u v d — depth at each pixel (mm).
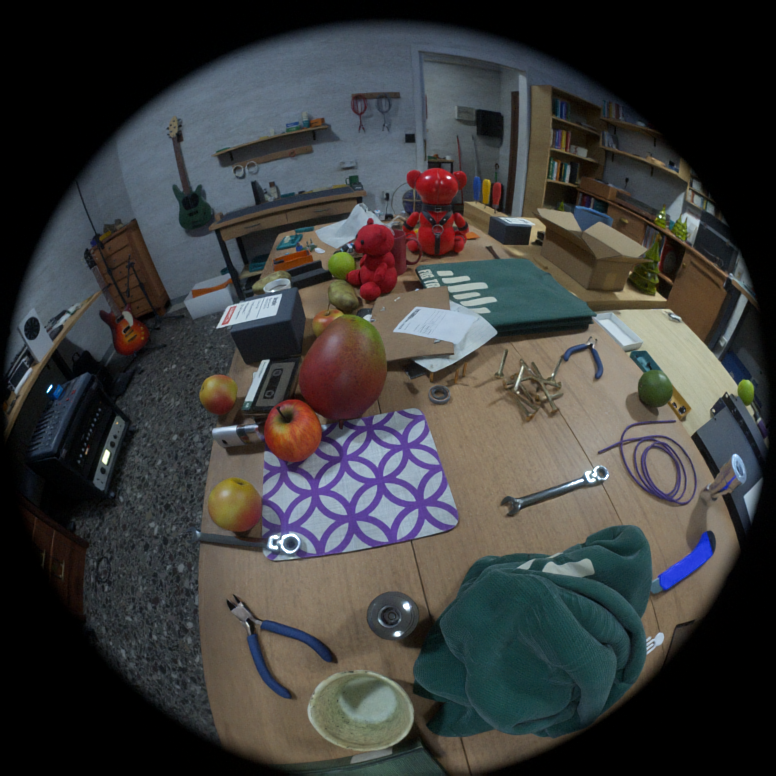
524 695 121
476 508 304
